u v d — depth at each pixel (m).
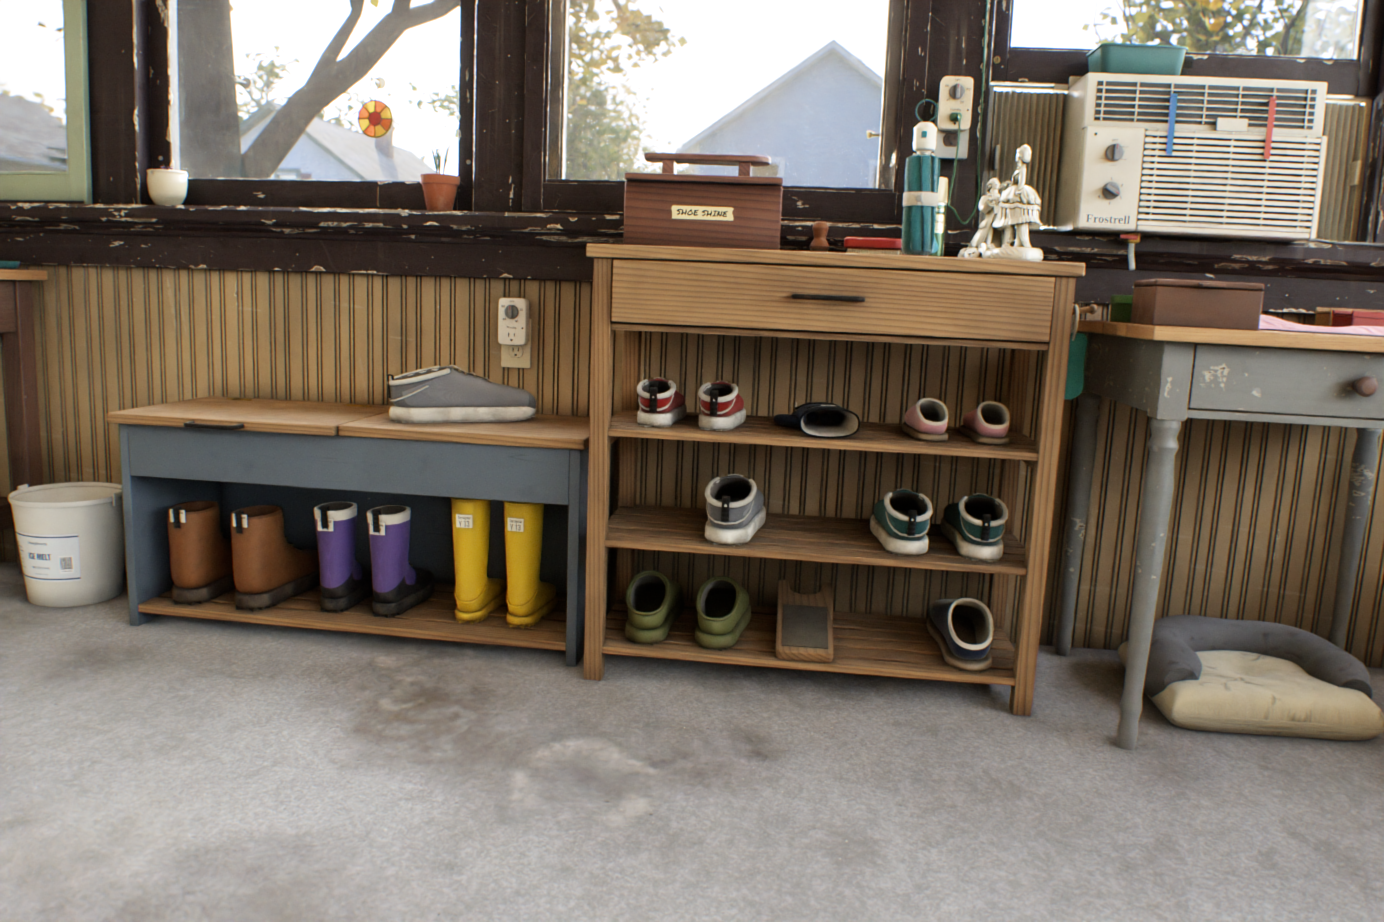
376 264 2.310
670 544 1.915
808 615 2.057
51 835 1.327
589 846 1.377
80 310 2.439
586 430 2.076
